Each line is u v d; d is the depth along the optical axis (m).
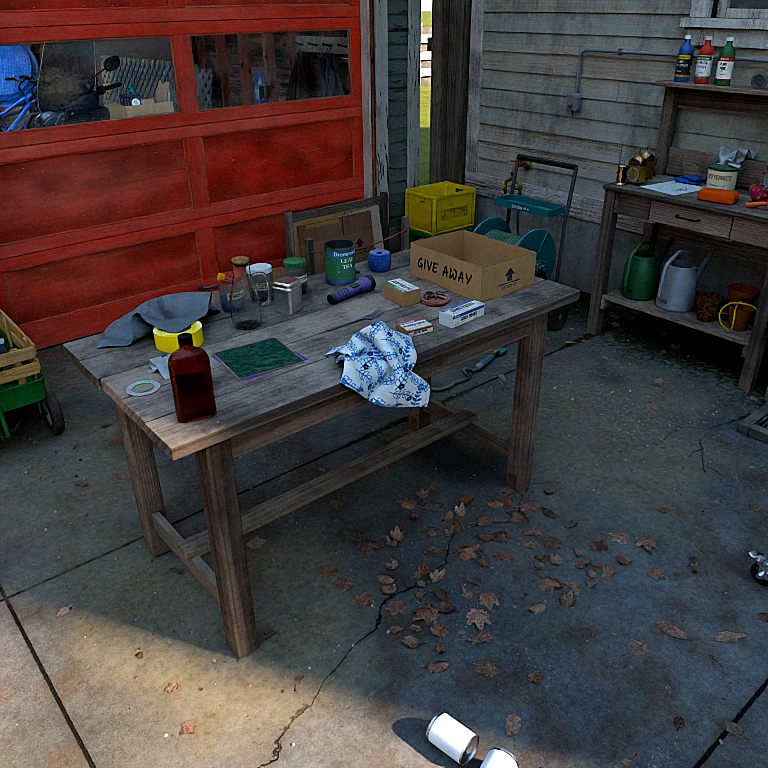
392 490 2.774
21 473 2.887
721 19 3.441
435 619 2.190
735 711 1.885
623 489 2.766
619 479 2.824
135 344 2.069
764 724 1.848
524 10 4.335
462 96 4.937
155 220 4.075
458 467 2.908
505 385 3.525
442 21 4.589
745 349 3.398
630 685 1.966
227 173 4.273
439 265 2.433
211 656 2.068
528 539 2.514
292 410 1.776
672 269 3.646
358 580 2.342
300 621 2.186
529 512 2.647
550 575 2.354
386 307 2.304
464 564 2.405
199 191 4.186
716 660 2.033
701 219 3.359
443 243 2.621
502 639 2.117
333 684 1.981
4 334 3.349
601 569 2.376
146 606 2.242
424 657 2.061
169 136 3.950
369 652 2.079
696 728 1.843
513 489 2.764
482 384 3.536
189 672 2.018
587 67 4.143
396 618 2.195
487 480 2.827
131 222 3.988
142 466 2.272
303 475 2.866
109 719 1.881
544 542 2.487
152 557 2.443
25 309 3.793
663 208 3.490
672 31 3.699
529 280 2.446
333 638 2.126
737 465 2.900
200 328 2.047
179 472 2.889
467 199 4.914
